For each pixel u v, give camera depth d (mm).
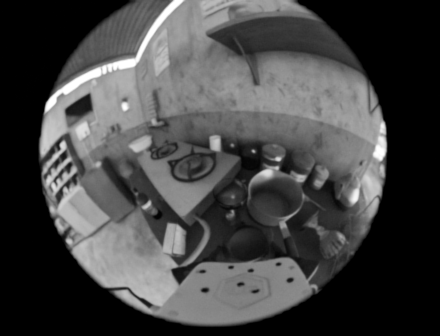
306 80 177
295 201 197
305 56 118
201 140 716
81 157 559
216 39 156
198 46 330
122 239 573
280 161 311
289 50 141
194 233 222
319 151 254
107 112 836
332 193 169
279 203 254
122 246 484
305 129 271
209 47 310
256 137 442
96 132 756
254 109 381
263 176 286
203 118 598
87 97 416
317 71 122
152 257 500
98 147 828
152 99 792
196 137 736
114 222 756
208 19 178
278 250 65
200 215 251
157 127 851
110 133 971
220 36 141
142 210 289
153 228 228
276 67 224
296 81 207
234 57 291
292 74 201
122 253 396
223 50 291
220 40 162
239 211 270
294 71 189
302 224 162
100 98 648
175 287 241
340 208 104
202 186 280
